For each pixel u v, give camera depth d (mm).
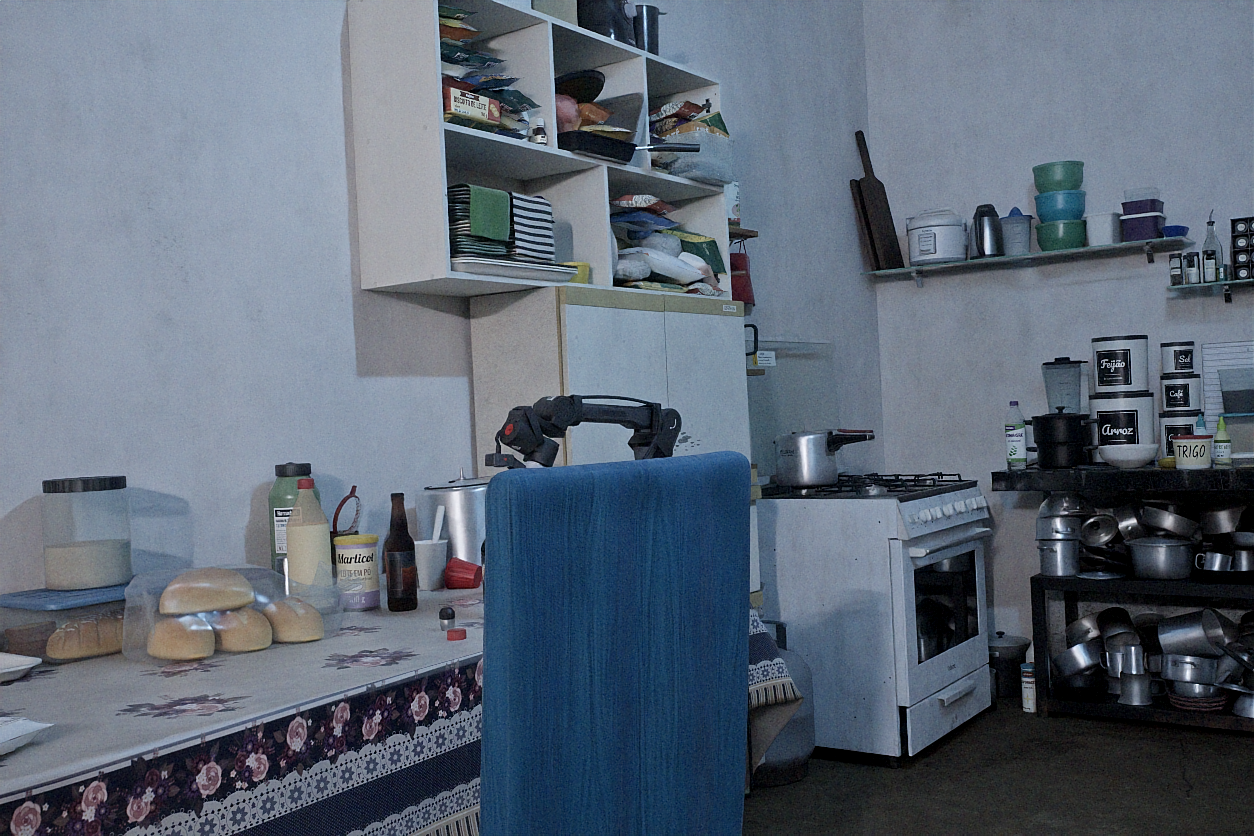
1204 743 4023
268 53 2706
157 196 2469
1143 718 4239
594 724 1636
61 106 2310
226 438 2580
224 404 2579
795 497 4050
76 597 2063
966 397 5074
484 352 3147
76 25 2341
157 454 2447
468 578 2710
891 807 3539
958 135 5061
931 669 3996
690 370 3438
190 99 2540
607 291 3131
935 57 5108
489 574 1533
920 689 3917
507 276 2903
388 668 1875
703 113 3767
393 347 2977
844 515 3949
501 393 3117
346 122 2882
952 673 4142
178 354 2494
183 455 2494
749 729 2492
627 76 3433
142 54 2453
